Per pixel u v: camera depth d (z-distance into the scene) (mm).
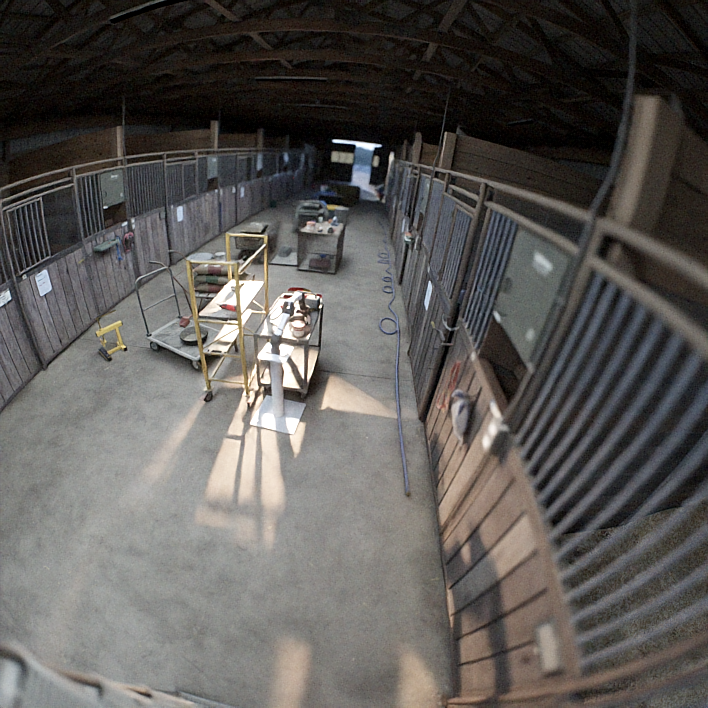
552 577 925
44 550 1456
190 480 2336
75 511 1819
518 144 8450
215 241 7518
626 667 413
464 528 1822
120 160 3754
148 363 3425
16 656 236
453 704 1141
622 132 769
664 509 2227
